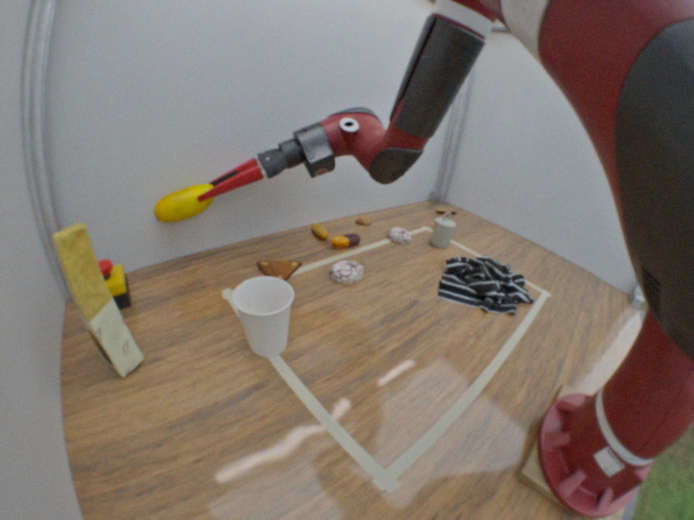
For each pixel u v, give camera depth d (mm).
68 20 161
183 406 277
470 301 552
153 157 420
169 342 356
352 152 525
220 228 591
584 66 67
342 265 568
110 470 169
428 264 666
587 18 52
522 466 247
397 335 449
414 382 370
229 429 269
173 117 412
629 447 155
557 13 63
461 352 428
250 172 467
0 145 124
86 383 246
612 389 210
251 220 639
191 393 296
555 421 284
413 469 259
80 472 144
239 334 401
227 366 346
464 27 276
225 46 404
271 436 274
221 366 344
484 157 967
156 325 376
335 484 236
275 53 477
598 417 211
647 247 72
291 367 366
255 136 548
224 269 538
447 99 365
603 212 693
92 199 362
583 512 161
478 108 919
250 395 316
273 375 349
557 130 735
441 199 1118
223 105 467
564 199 787
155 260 508
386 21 594
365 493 230
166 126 411
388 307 509
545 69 100
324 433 289
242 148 541
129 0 225
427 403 341
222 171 535
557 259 814
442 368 396
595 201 705
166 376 306
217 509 184
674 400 125
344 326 452
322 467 252
